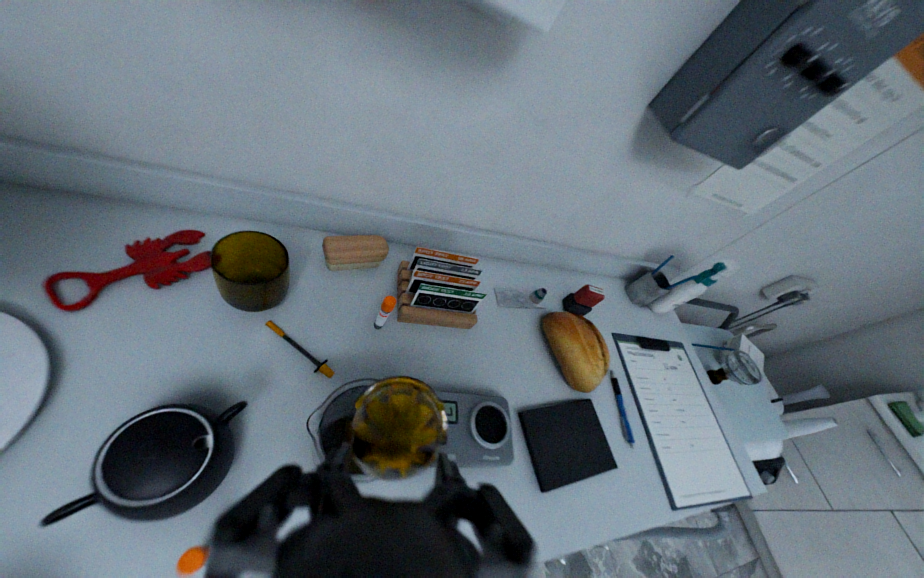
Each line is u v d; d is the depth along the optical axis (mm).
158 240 416
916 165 632
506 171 504
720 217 688
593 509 488
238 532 132
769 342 1711
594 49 372
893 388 1614
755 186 615
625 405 618
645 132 478
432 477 420
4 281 347
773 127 405
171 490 272
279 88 361
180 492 275
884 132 546
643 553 1452
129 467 265
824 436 1488
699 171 563
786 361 1977
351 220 526
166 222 444
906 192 706
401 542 101
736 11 353
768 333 1552
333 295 490
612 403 608
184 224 453
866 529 1358
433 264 502
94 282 371
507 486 453
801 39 320
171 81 341
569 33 355
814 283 1044
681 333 816
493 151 470
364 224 537
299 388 409
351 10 312
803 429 967
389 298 434
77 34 299
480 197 543
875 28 321
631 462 559
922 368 1544
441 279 498
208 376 378
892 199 721
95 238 401
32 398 301
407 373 476
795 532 1545
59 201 405
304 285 479
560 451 497
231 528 131
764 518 1649
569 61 379
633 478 544
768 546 1626
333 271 510
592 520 479
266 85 357
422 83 377
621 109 441
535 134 456
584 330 559
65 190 412
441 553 105
